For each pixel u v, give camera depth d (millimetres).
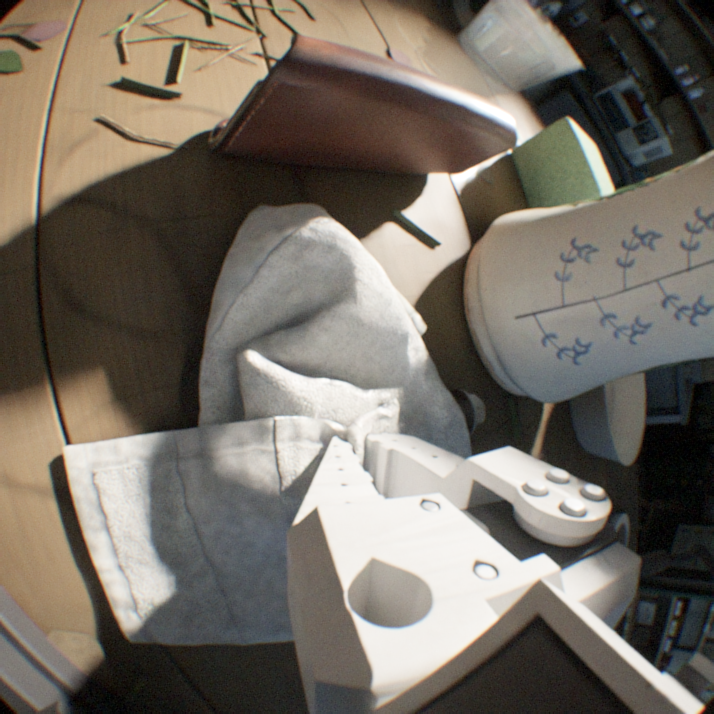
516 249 175
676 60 806
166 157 127
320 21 191
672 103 958
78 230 105
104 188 111
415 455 106
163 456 109
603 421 241
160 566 102
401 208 197
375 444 122
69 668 67
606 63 1144
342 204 174
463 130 140
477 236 234
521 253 173
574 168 239
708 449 2613
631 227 123
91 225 108
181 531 108
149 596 96
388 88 104
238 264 118
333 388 128
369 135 137
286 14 174
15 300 89
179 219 129
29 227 92
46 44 85
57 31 86
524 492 63
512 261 176
